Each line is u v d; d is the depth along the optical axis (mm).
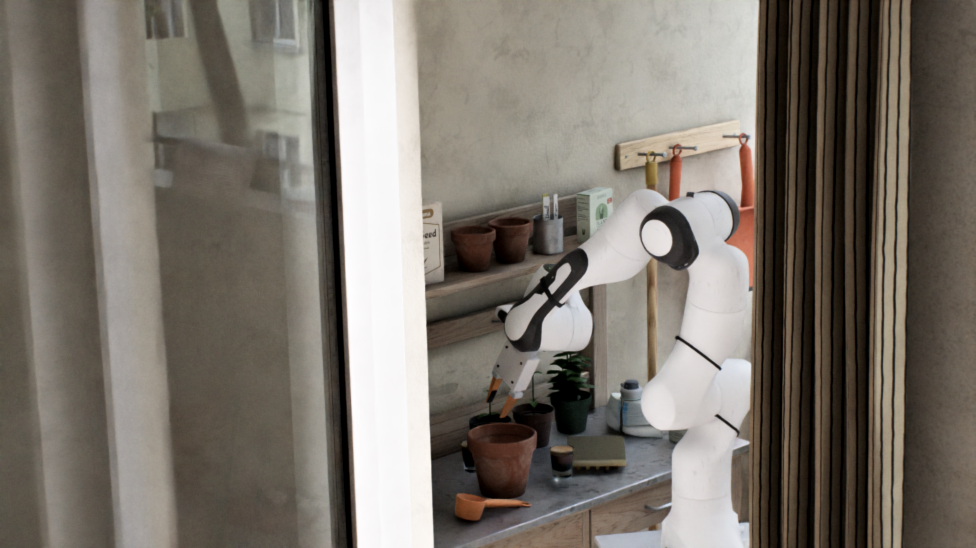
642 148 4859
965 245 2504
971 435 2549
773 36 2496
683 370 3916
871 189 2455
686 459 3992
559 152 4701
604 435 4660
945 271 2532
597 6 4705
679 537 4001
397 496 3675
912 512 2637
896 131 2399
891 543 2529
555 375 4813
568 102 4694
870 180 2451
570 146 4722
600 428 4708
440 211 4308
